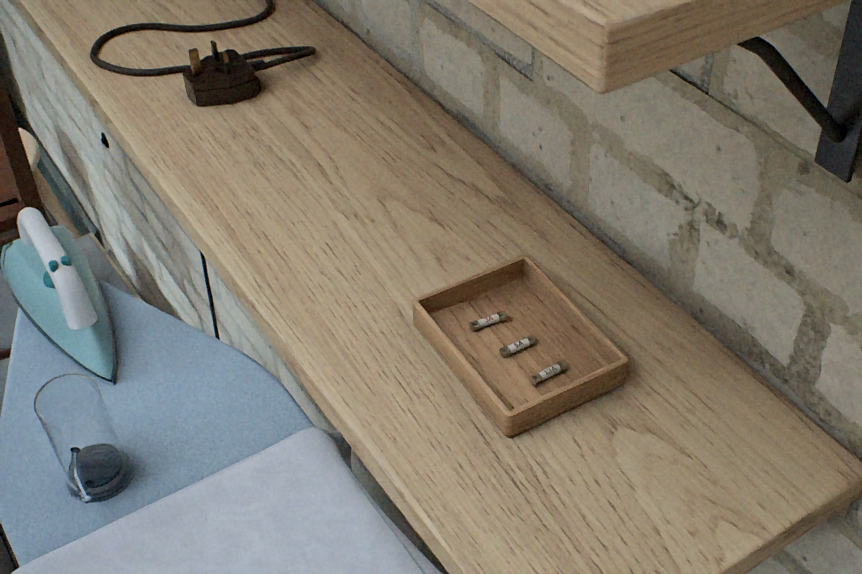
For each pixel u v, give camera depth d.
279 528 1.267
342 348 0.719
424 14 0.903
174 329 1.508
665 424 0.674
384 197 0.837
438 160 0.873
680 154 0.692
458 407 0.682
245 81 0.924
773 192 0.636
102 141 2.256
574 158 0.800
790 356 0.683
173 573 1.221
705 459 0.654
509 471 0.646
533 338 0.713
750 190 0.650
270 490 1.307
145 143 0.888
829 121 0.543
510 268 0.752
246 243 0.796
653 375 0.704
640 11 0.309
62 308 1.433
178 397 1.416
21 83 2.978
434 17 0.892
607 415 0.679
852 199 0.585
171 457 1.344
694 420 0.676
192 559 1.235
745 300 0.697
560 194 0.841
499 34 0.820
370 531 1.261
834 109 0.559
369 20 1.000
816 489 0.638
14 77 3.046
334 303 0.750
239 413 1.397
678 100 0.672
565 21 0.316
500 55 0.834
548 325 0.731
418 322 0.724
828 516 0.648
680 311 0.747
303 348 0.719
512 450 0.658
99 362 1.416
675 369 0.708
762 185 0.642
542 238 0.803
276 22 1.034
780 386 0.702
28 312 1.504
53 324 1.449
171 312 2.412
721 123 0.649
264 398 1.416
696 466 0.650
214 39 1.011
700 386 0.697
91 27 1.028
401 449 0.658
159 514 1.278
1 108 1.683
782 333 0.679
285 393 1.424
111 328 1.498
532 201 0.835
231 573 1.222
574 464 0.650
